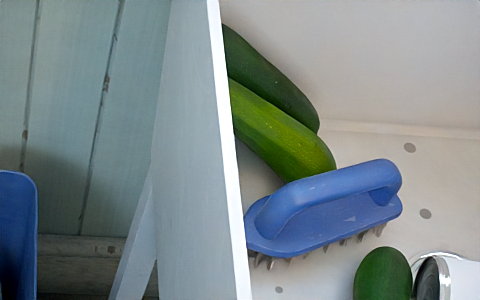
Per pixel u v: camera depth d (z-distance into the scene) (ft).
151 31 3.896
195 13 2.593
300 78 3.481
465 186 3.612
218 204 2.207
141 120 4.276
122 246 4.907
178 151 2.844
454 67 3.513
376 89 3.553
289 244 3.181
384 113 3.644
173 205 2.923
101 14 3.807
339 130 3.646
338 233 3.243
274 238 3.183
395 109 3.635
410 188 3.558
